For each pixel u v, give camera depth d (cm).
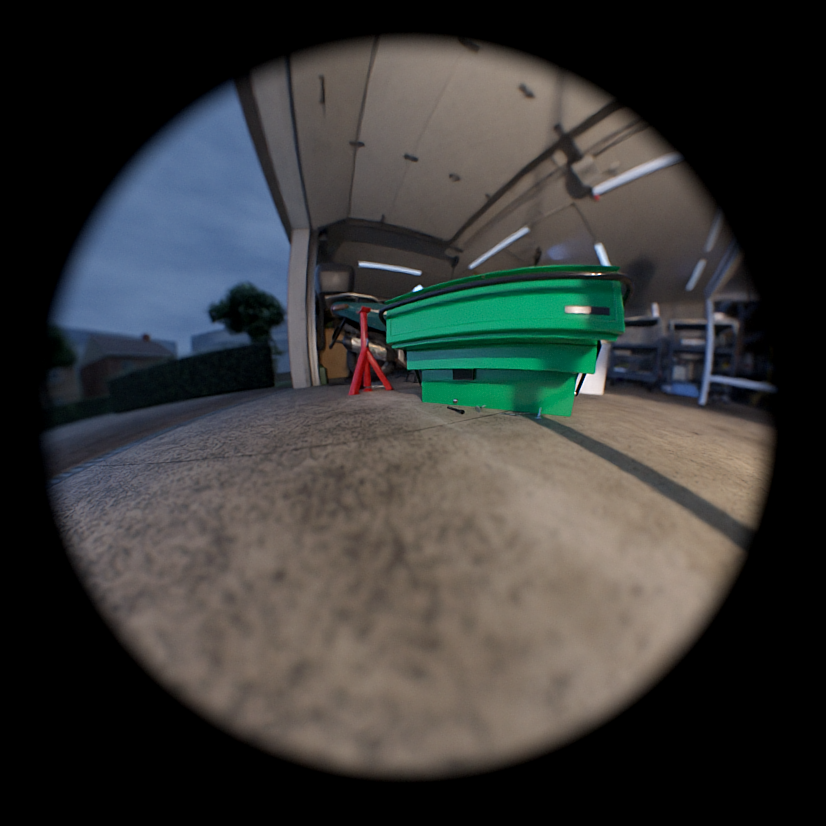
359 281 330.7
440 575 6.8
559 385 31.9
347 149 49.6
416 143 50.7
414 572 7.1
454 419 35.7
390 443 24.9
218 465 15.4
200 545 5.2
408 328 33.3
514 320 21.7
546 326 19.1
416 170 78.8
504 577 6.0
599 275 10.9
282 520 9.9
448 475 16.4
